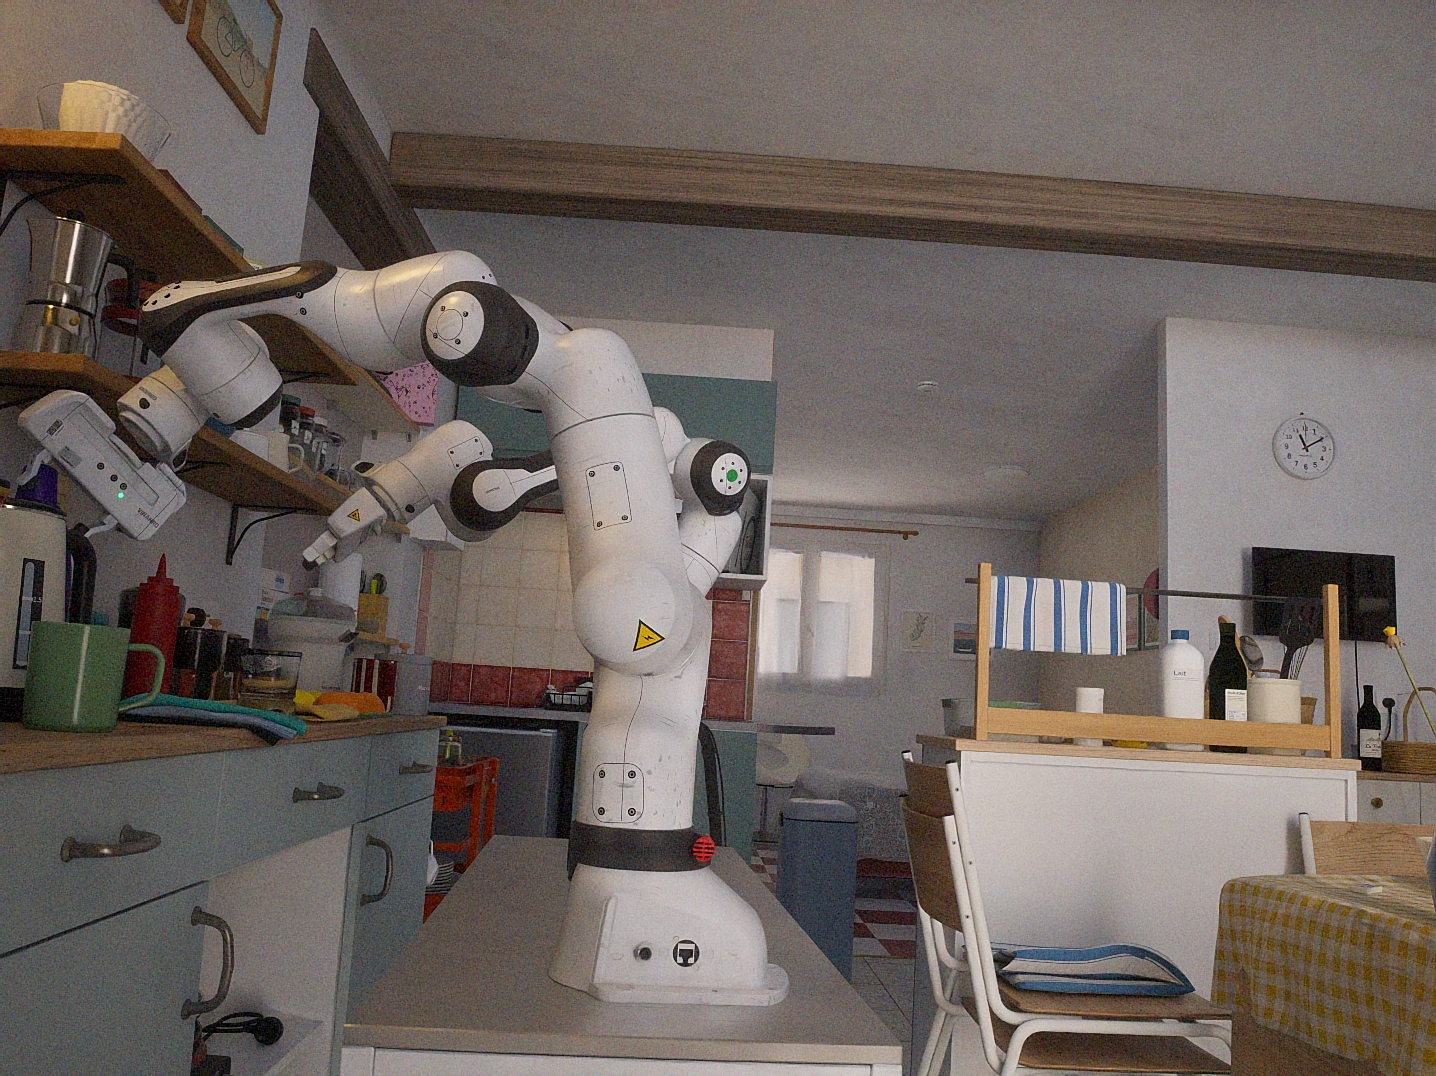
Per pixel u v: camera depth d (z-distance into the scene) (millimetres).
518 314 1057
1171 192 3173
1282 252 3200
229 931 1124
